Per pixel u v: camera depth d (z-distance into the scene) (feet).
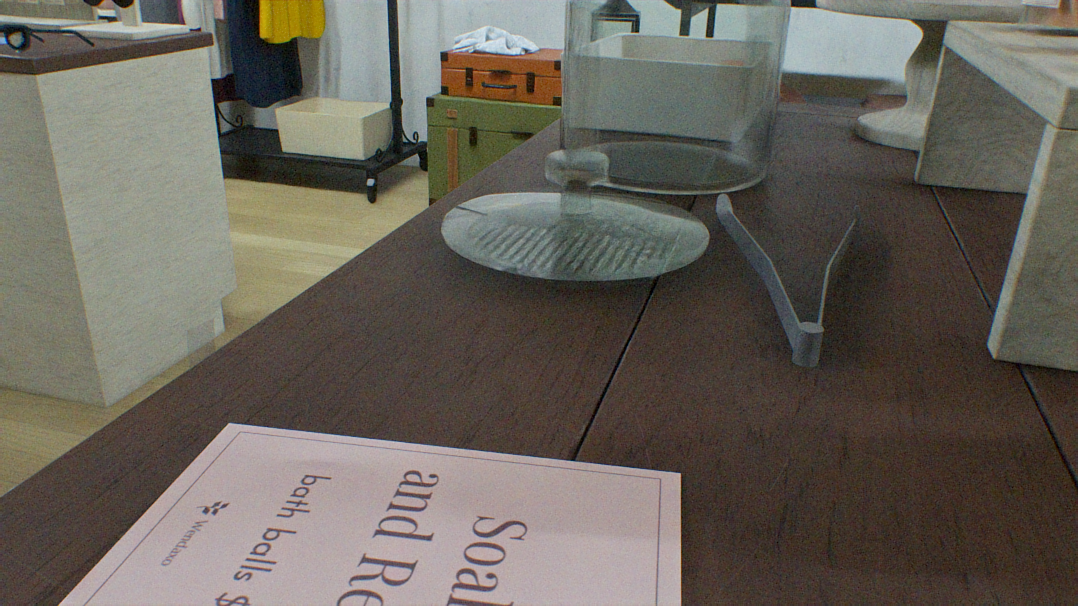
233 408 1.136
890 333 1.411
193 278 6.407
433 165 10.005
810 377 1.259
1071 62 1.409
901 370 1.288
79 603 0.796
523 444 1.073
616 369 1.301
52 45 5.301
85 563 0.852
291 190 10.709
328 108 11.446
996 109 2.185
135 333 5.891
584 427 1.119
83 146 5.225
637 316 1.457
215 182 6.498
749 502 0.973
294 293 7.652
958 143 2.242
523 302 1.492
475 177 2.262
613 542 0.896
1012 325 1.296
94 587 0.816
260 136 11.676
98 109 5.298
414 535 0.898
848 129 2.988
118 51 5.388
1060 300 1.262
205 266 6.524
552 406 1.162
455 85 9.761
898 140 2.727
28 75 4.861
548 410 1.152
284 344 1.316
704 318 1.448
